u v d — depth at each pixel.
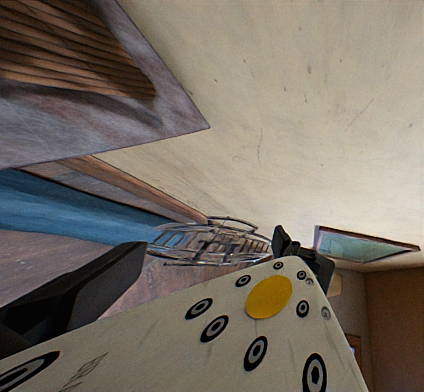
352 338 1.551
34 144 0.118
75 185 0.486
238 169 0.359
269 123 0.232
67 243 0.502
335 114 0.202
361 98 0.180
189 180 0.455
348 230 0.618
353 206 0.424
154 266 0.731
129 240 0.584
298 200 0.451
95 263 0.058
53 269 0.496
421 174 0.271
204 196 0.551
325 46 0.147
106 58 0.136
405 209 0.389
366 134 0.219
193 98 0.220
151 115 0.166
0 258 0.433
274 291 0.053
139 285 0.697
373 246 0.732
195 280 0.986
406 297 1.122
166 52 0.180
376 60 0.149
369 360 1.472
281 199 0.465
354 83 0.168
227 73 0.184
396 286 1.274
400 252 0.724
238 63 0.173
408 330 1.044
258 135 0.257
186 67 0.188
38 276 0.480
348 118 0.203
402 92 0.168
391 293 1.330
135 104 0.155
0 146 0.111
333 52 0.150
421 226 0.463
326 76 0.167
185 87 0.209
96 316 0.059
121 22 0.143
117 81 0.142
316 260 0.103
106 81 0.137
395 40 0.137
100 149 0.141
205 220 0.819
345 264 1.664
